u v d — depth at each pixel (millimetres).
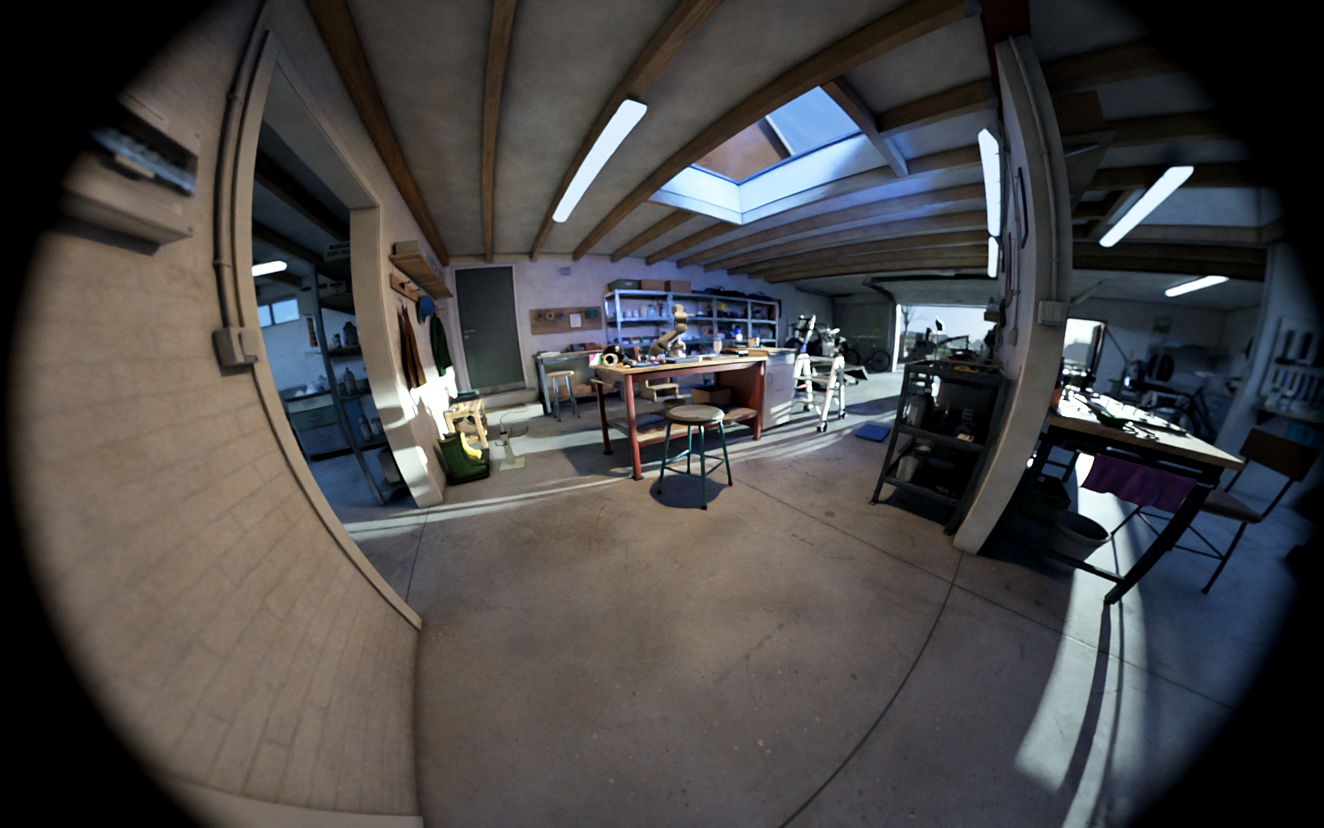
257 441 287
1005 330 1289
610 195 1960
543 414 3489
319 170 425
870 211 1831
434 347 2052
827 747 316
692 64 614
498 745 328
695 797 247
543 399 3661
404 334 1375
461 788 201
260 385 303
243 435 253
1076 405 630
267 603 190
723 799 237
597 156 1146
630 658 639
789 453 2060
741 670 579
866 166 1292
